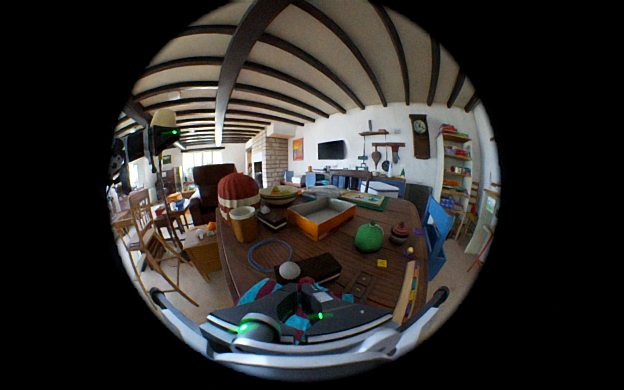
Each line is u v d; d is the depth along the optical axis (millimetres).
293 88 1373
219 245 271
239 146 4921
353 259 220
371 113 1687
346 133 2204
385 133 1539
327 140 2609
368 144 1895
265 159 3351
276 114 2363
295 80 1121
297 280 142
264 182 3592
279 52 610
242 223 269
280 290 66
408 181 1413
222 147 4323
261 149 3514
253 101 1618
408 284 91
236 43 274
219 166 1120
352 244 277
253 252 247
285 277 139
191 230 627
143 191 213
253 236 293
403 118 1249
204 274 498
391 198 658
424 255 145
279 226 359
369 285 133
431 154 1002
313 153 3013
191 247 451
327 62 779
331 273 157
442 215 204
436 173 973
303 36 405
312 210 496
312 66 818
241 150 5032
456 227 491
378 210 480
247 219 277
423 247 173
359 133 1857
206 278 502
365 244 230
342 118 2191
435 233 294
